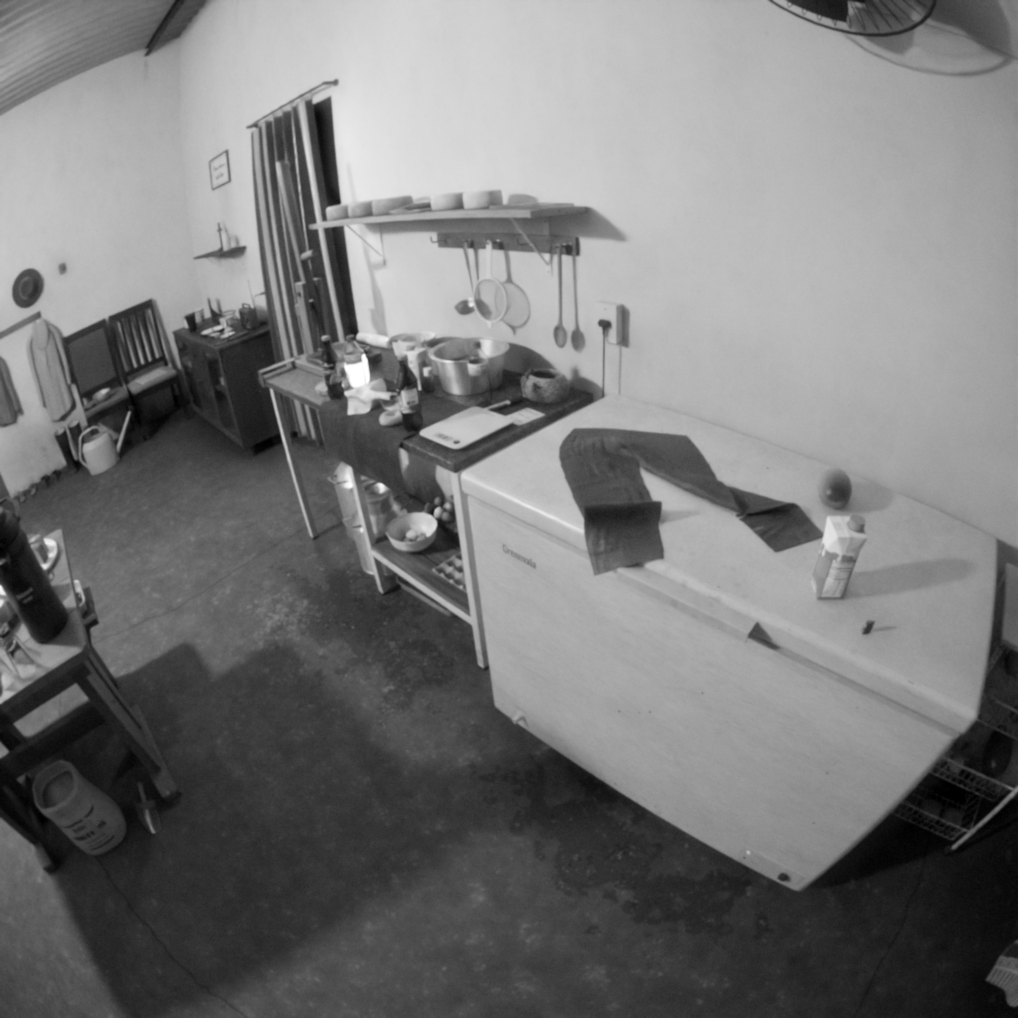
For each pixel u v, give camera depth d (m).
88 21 1.370
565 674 1.333
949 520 0.966
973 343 0.859
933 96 0.599
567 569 1.143
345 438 1.779
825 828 0.896
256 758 1.618
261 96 2.291
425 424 1.641
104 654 1.993
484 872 1.295
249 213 2.945
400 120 1.751
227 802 1.458
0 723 0.864
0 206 2.329
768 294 1.215
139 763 1.541
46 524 2.986
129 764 1.529
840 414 1.216
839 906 1.000
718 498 1.072
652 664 1.084
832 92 0.792
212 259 3.720
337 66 1.800
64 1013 0.497
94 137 2.730
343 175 2.142
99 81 2.409
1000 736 0.909
